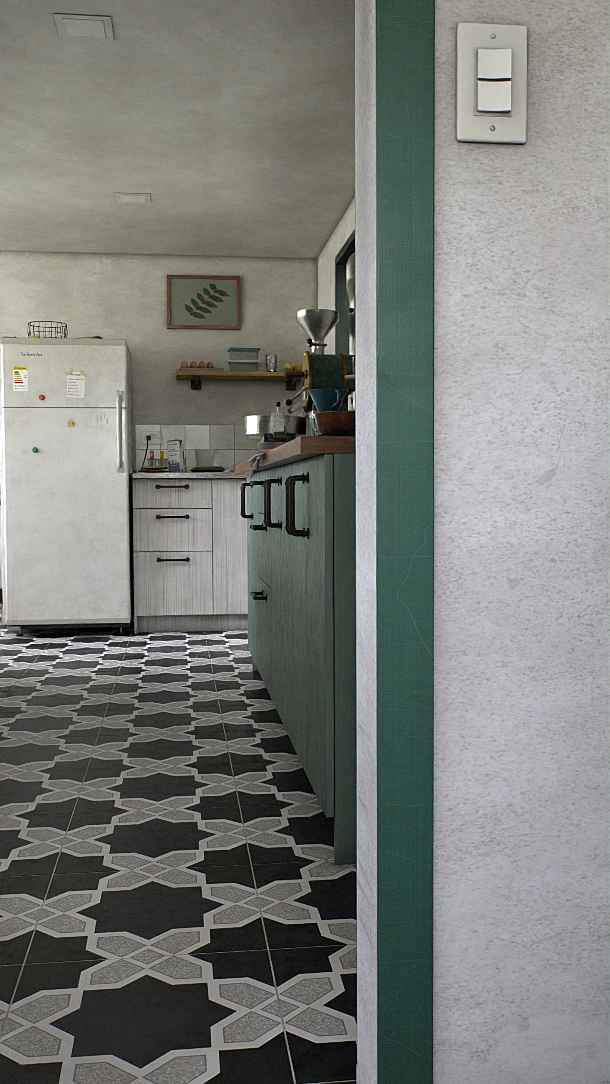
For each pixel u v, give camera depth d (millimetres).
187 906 1962
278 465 3052
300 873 2129
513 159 1064
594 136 1074
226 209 5233
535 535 1087
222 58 3415
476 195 1061
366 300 1105
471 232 1062
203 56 3399
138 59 3420
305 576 2473
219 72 3529
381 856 1077
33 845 2306
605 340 1086
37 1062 1426
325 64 3467
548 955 1112
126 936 1830
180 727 3462
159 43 3299
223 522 5800
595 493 1093
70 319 6179
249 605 4424
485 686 1088
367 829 1133
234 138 4186
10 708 3782
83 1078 1386
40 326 6159
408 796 1077
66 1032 1505
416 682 1072
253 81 3607
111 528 5618
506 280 1069
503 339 1072
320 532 2206
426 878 1084
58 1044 1472
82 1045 1469
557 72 1065
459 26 1044
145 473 5692
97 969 1704
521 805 1100
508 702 1092
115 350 5574
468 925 1099
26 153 4359
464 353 1068
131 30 3206
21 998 1607
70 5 3040
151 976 1678
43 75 3547
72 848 2286
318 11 3085
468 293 1065
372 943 1111
